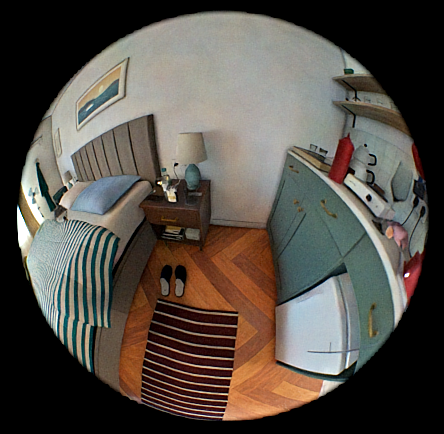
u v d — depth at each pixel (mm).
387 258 94
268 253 1128
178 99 593
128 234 693
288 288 623
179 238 1017
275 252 952
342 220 313
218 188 1093
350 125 435
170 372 293
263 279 931
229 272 982
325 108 474
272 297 806
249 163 914
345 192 313
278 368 329
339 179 358
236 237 1270
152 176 952
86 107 355
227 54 321
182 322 638
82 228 417
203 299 797
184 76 458
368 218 204
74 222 416
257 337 569
